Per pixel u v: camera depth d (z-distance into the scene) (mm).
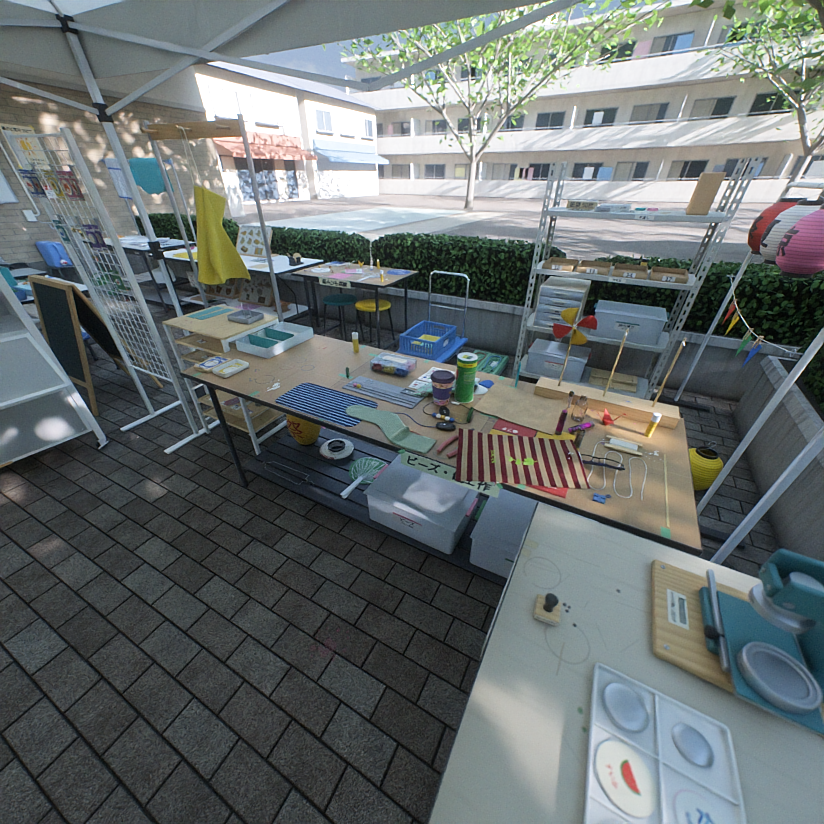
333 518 1717
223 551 1559
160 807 942
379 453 1941
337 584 1440
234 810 938
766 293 2301
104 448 2141
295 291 4093
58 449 2138
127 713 1098
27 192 4439
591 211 2085
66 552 1555
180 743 1040
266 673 1178
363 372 1516
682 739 529
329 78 1189
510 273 2962
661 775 499
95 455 2088
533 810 477
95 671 1190
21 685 1163
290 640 1262
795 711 514
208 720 1081
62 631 1291
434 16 1017
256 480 1926
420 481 1526
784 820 475
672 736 538
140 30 1467
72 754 1028
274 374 1499
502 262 2931
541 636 650
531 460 1053
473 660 1214
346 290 3754
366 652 1231
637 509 900
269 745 1034
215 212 1786
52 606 1365
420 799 949
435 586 1432
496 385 1400
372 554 1554
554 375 2662
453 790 490
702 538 1626
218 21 1304
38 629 1299
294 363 1586
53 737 1058
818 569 545
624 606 696
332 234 3785
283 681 1160
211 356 1993
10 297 1649
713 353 2537
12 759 1023
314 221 12608
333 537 1626
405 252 3302
